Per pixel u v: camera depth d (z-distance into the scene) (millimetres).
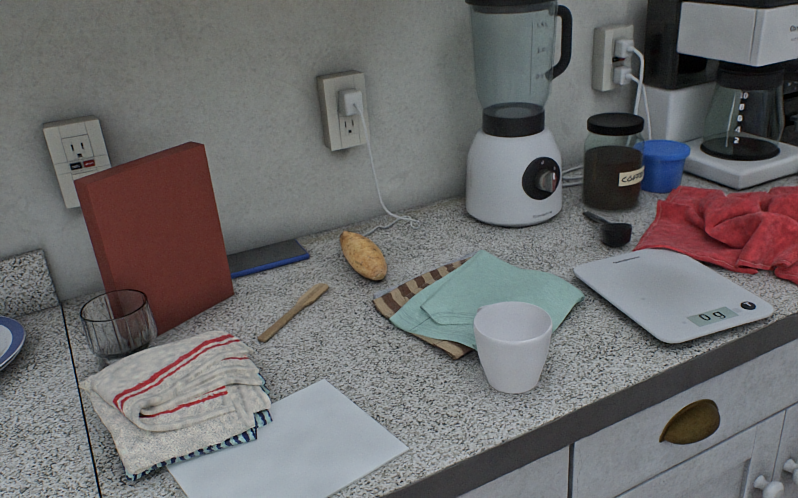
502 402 790
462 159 1334
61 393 859
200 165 955
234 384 787
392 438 744
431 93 1251
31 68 947
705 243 1097
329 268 1112
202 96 1066
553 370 837
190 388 760
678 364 831
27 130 972
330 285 1062
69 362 919
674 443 899
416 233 1209
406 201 1308
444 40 1226
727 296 926
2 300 1018
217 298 1030
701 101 1393
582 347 875
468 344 864
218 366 789
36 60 947
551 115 1397
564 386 809
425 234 1203
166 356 807
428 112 1262
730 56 1214
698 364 847
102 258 885
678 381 840
